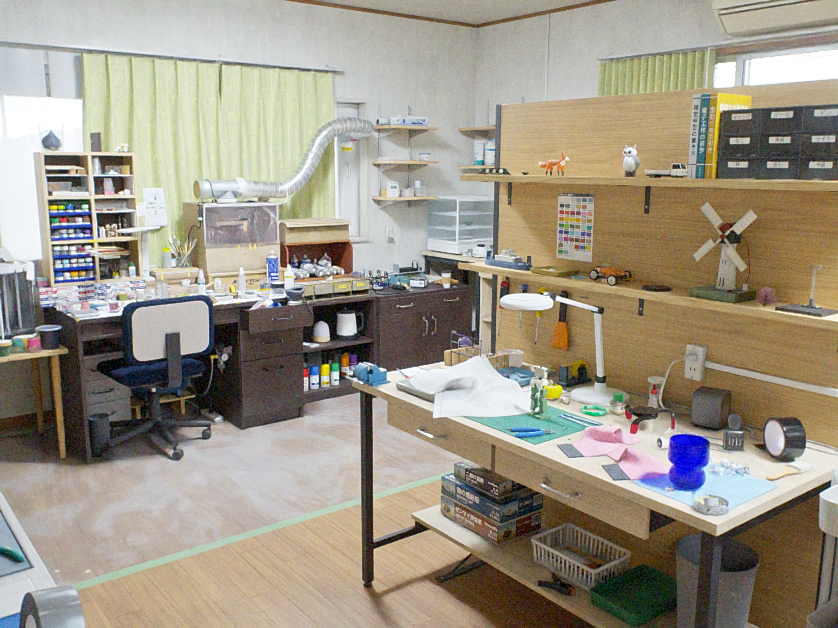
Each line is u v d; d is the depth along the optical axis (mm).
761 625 2131
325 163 5072
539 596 2591
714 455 1871
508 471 1996
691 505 1592
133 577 2697
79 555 2846
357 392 4882
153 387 3799
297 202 4951
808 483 1725
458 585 2656
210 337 3815
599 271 2303
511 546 2510
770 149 1866
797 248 1938
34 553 1345
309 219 4852
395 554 2865
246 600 2559
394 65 5355
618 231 2363
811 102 1872
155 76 4301
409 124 5226
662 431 2038
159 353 3650
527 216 2657
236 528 3063
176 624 2424
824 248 1886
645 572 2318
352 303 5029
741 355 2089
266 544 2936
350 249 4886
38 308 4211
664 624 2088
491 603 2548
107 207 4094
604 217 2399
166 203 4443
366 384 2459
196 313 3736
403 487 3458
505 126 2693
